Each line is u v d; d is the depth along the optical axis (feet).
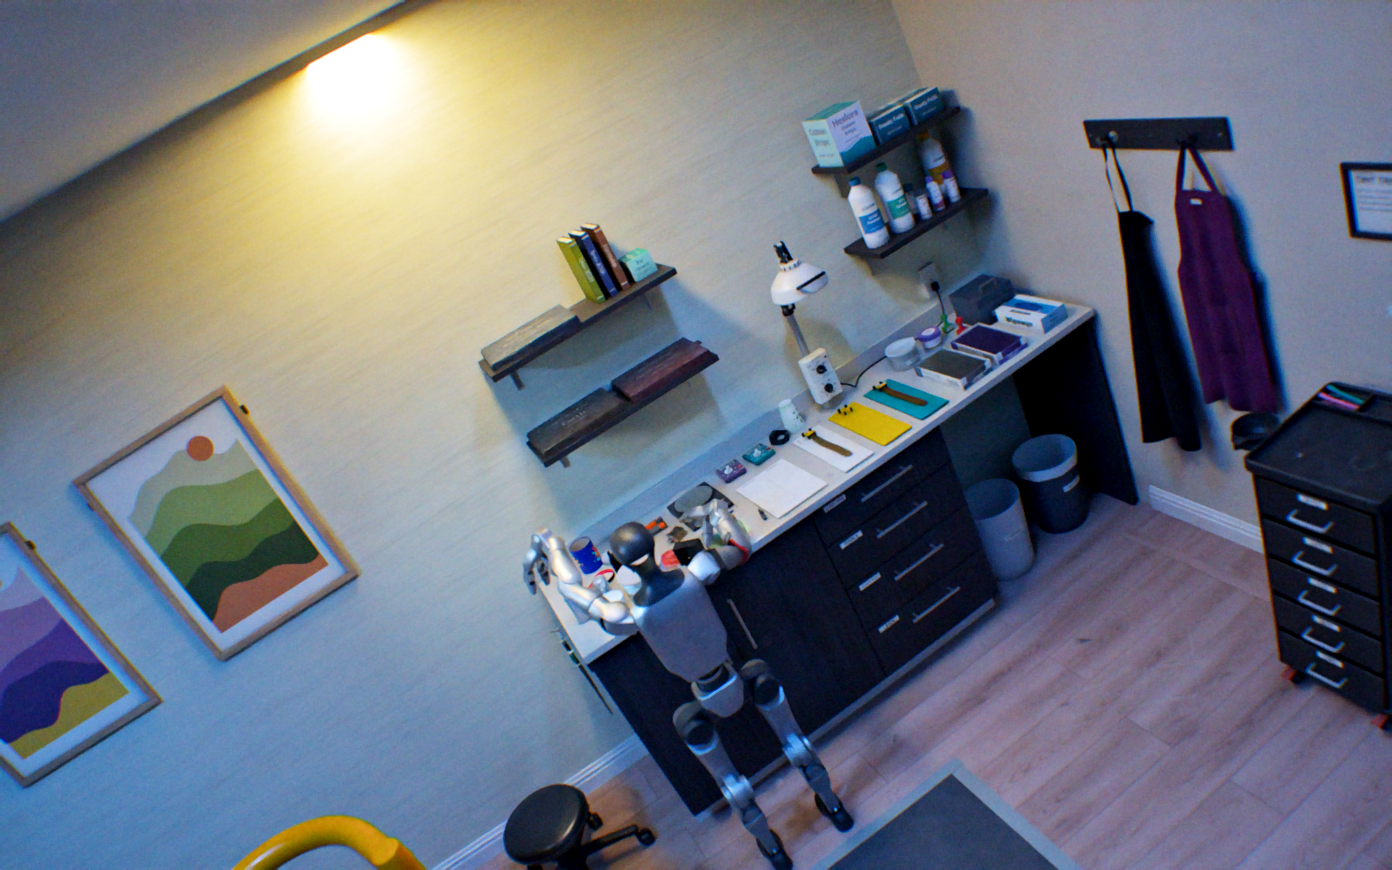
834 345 11.484
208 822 9.805
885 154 11.103
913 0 10.265
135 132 7.308
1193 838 7.743
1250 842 7.461
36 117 4.767
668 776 9.855
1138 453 11.357
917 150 11.228
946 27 10.058
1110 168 9.127
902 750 10.151
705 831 10.345
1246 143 7.511
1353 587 7.524
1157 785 8.359
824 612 10.114
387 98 8.778
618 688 9.327
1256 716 8.463
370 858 7.050
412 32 8.708
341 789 10.360
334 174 8.764
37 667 8.660
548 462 9.548
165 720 9.353
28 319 7.951
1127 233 9.149
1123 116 8.578
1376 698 7.509
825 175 10.859
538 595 10.752
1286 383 8.573
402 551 9.980
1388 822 7.028
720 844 10.091
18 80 3.892
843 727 10.835
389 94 8.776
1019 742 9.535
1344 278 7.359
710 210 10.409
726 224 10.527
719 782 9.105
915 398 10.426
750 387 11.168
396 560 9.977
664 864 10.165
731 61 10.060
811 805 10.035
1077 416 11.873
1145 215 9.061
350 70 8.574
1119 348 10.593
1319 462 7.136
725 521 8.979
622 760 11.737
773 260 10.871
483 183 9.361
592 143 9.698
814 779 9.277
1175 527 11.144
